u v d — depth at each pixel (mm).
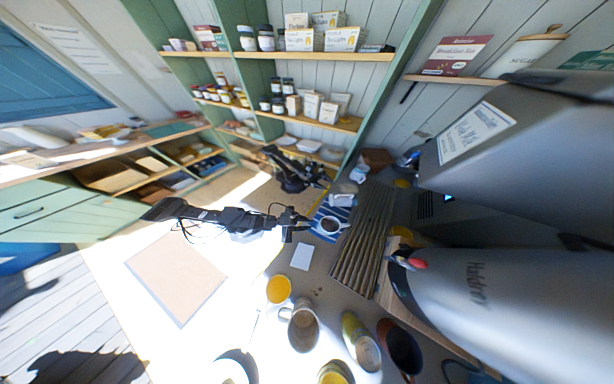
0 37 706
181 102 1413
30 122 870
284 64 757
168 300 907
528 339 129
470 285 182
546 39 325
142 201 1333
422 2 283
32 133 838
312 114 730
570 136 156
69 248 1138
